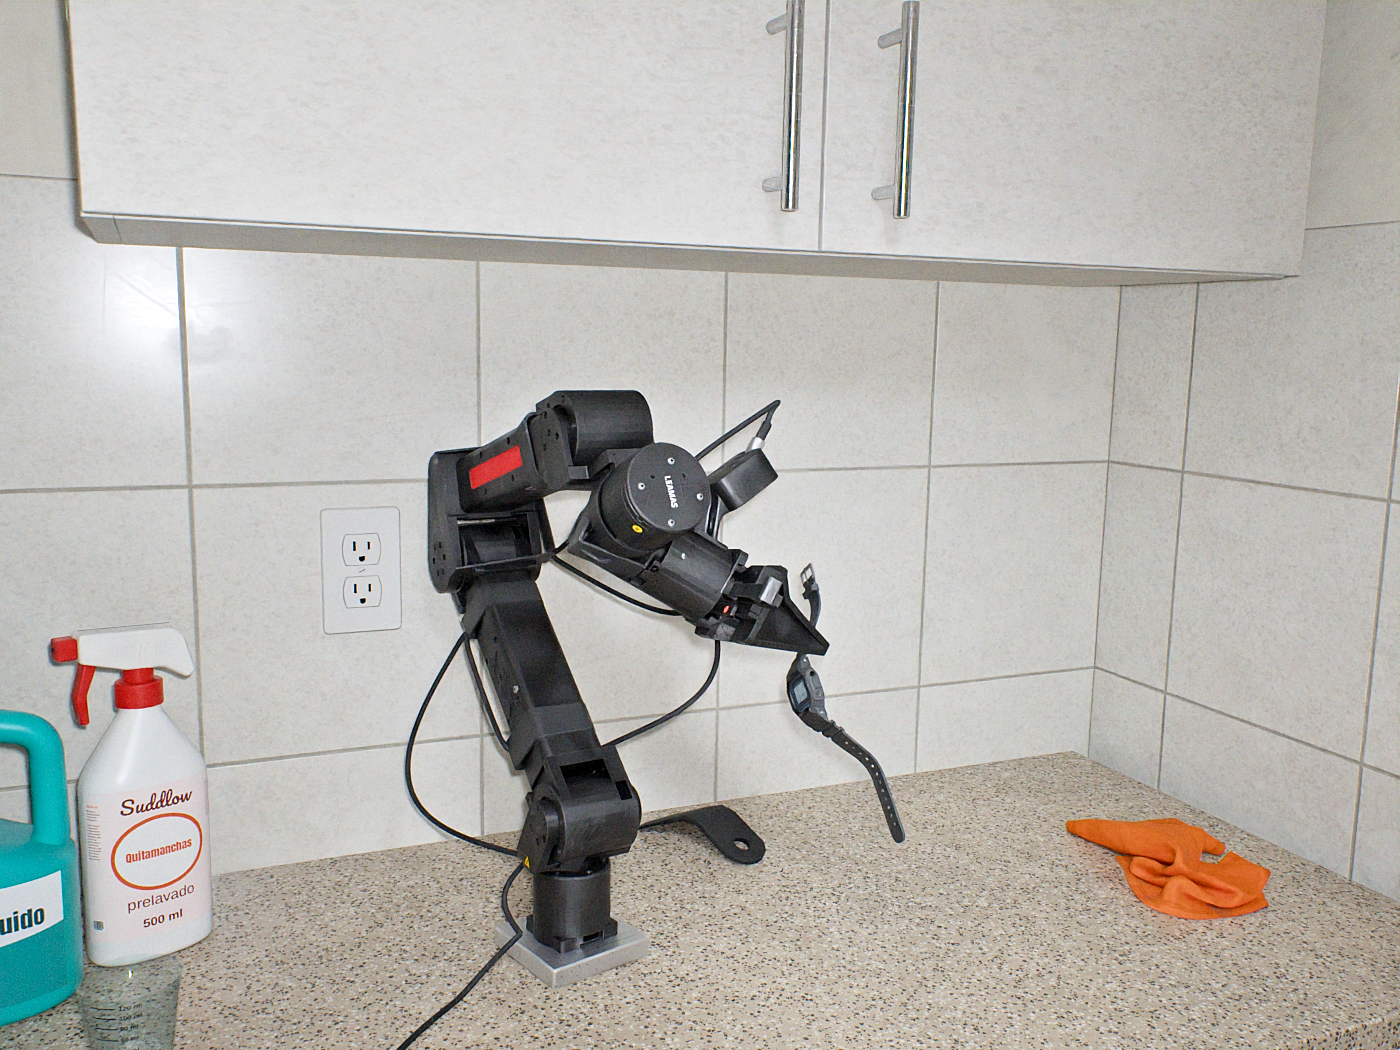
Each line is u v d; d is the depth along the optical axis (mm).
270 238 907
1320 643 1213
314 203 793
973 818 1288
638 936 987
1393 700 1144
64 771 907
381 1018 893
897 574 1373
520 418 1176
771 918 1057
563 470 864
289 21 772
